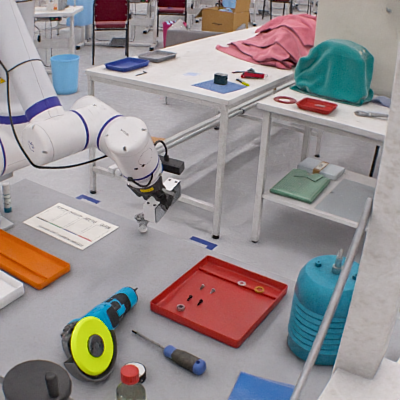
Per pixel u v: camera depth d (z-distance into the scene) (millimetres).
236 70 3339
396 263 380
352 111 2756
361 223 376
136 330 1258
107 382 1103
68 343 1094
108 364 1108
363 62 2764
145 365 1157
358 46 2900
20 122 1548
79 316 1287
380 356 420
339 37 3068
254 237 3124
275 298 1379
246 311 1336
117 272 1458
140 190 1407
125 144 1234
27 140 1218
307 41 3433
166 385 1108
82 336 1064
